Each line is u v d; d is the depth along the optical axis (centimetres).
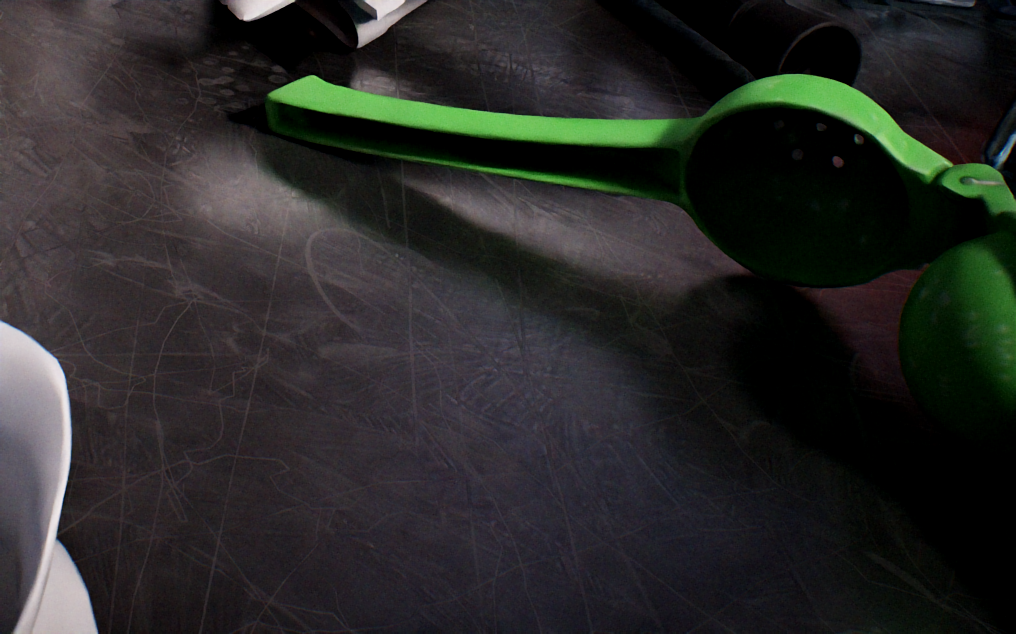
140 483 31.1
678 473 33.2
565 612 29.1
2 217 39.7
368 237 40.7
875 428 35.4
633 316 38.6
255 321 36.7
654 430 34.5
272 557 29.6
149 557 29.2
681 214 43.7
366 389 34.7
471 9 56.1
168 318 36.4
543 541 30.8
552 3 57.5
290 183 42.9
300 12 54.1
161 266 38.4
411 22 54.4
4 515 17.8
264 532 30.2
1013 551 32.0
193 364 34.9
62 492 16.7
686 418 35.0
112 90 47.0
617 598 29.6
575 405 35.0
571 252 41.1
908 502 33.1
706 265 41.3
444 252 40.5
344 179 43.5
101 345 35.2
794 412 35.7
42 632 16.7
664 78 52.3
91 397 33.4
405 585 29.3
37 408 17.7
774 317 39.3
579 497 32.1
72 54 49.0
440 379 35.4
